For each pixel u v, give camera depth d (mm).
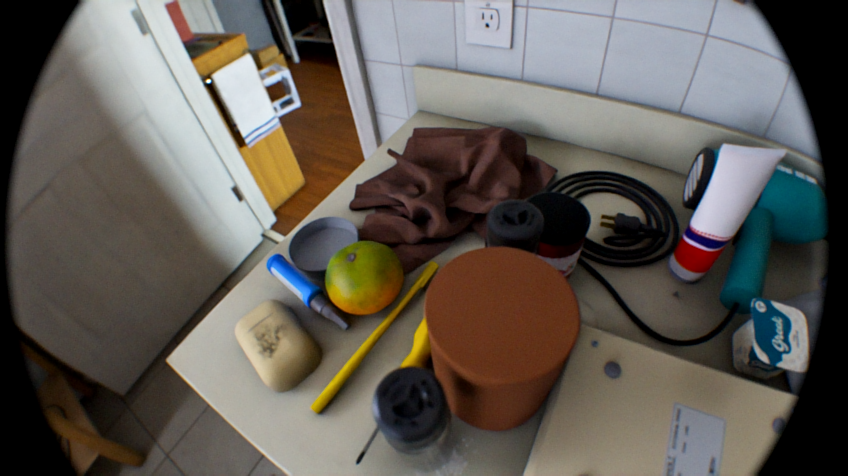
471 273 249
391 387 206
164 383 1301
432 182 475
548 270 243
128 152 1080
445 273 251
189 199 1335
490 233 285
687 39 364
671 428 221
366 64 649
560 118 507
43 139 831
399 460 284
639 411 232
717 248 311
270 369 320
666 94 419
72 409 1024
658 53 392
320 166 2100
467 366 207
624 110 448
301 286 362
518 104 528
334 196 511
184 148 1254
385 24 568
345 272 341
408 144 557
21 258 846
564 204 341
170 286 1355
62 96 845
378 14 561
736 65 349
